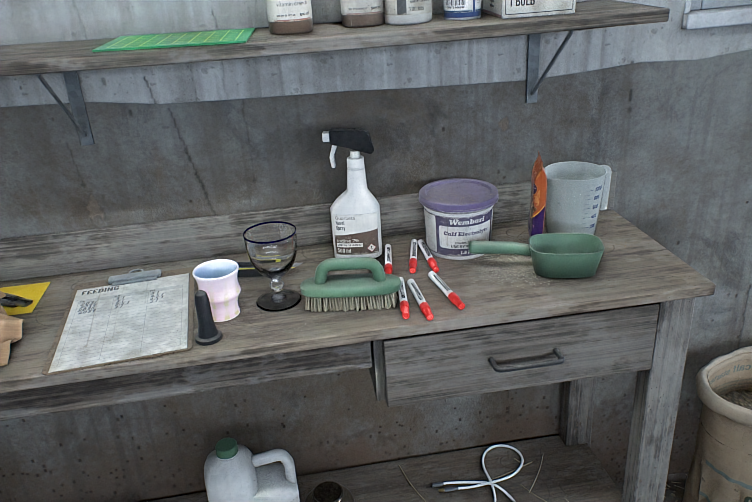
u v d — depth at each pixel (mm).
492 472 1684
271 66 1303
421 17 1165
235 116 1329
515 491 1624
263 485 1445
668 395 1308
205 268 1185
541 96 1414
